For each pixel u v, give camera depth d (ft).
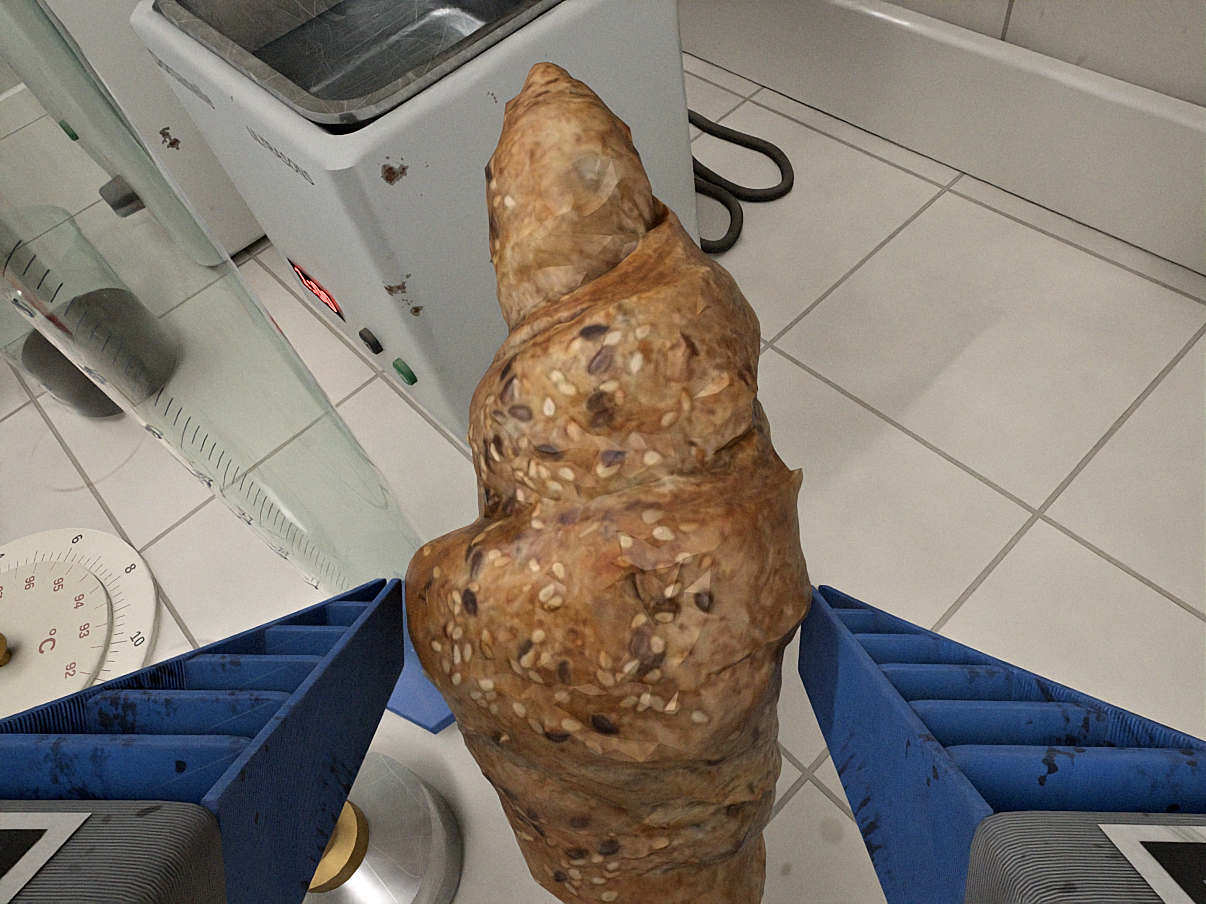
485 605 0.386
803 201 1.625
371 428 1.469
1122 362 1.313
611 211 0.393
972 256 1.481
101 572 1.369
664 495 0.377
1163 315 1.351
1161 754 0.291
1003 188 1.550
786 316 1.469
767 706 0.424
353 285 1.202
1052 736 0.326
